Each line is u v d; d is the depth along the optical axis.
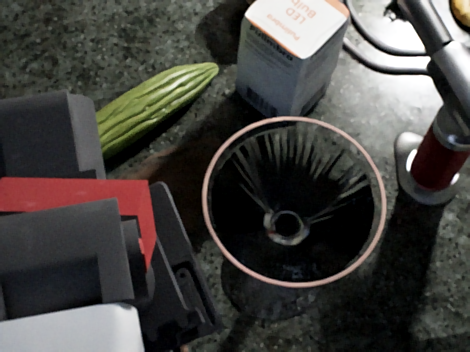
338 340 0.687
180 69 0.739
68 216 0.370
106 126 0.706
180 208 0.719
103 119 0.709
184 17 0.793
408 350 0.690
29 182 0.414
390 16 0.806
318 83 0.723
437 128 0.650
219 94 0.765
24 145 0.423
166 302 0.530
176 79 0.731
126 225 0.381
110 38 0.781
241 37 0.686
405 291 0.705
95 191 0.404
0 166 0.445
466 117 0.613
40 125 0.426
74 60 0.770
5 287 0.351
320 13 0.663
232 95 0.765
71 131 0.427
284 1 0.665
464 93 0.609
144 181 0.404
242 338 0.683
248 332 0.685
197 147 0.744
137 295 0.378
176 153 0.741
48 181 0.413
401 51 0.785
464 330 0.695
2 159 0.443
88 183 0.408
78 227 0.364
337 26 0.660
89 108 0.461
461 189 0.742
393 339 0.689
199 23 0.792
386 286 0.706
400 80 0.780
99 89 0.760
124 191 0.402
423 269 0.713
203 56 0.778
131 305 0.349
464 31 0.804
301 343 0.684
